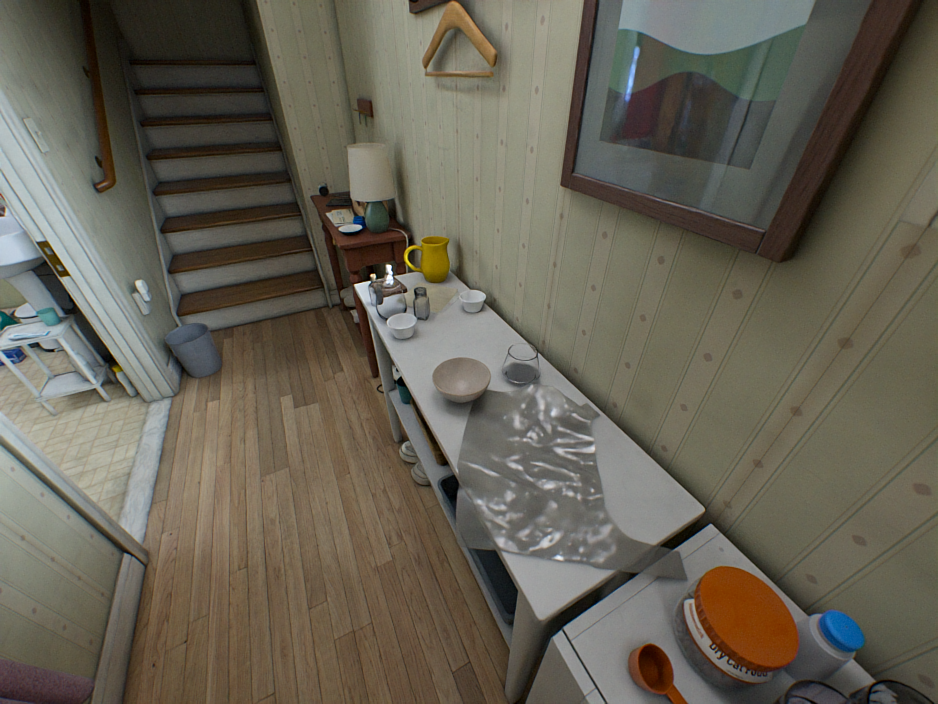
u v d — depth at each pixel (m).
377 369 2.082
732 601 0.445
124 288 1.750
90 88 1.987
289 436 1.755
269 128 3.014
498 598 0.853
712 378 0.573
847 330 0.409
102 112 1.857
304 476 1.580
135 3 2.794
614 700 0.444
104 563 1.103
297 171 2.270
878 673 0.466
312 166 2.239
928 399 0.364
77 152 1.658
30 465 0.934
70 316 1.785
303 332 2.469
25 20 1.506
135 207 2.169
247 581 1.244
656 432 0.707
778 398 0.494
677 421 0.655
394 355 0.967
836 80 0.345
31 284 1.696
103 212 1.752
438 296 1.212
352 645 1.107
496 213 1.018
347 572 1.274
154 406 1.894
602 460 0.707
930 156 0.322
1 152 1.241
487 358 0.961
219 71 3.045
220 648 1.093
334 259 2.462
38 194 1.344
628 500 0.640
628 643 0.491
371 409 1.905
